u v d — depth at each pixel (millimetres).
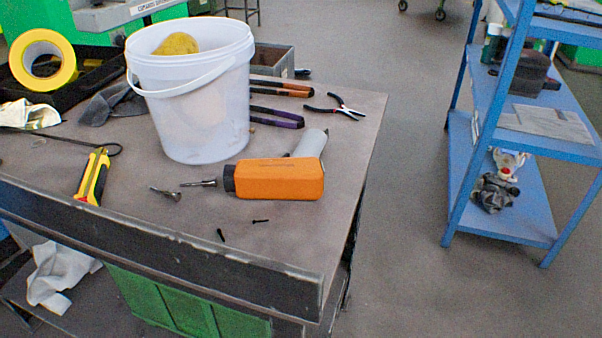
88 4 912
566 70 3038
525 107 1288
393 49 3309
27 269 1104
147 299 856
